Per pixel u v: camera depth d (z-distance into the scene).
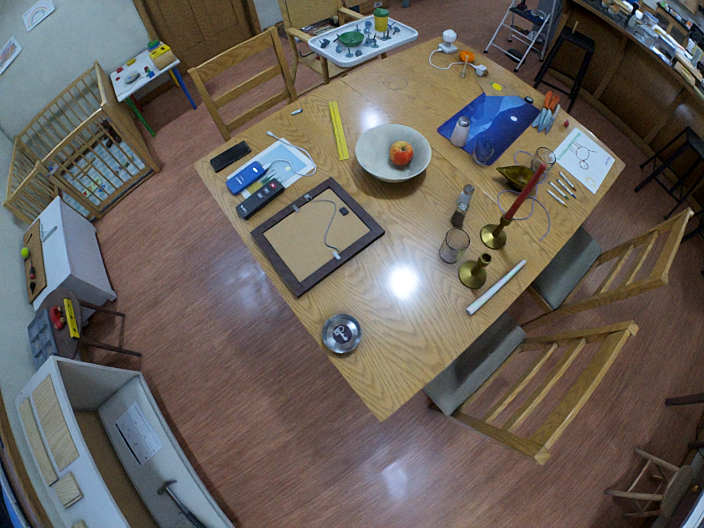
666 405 1.246
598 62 1.805
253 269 1.712
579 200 0.918
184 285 1.699
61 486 0.648
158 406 1.448
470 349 1.052
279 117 1.107
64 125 1.915
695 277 1.520
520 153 0.996
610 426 1.270
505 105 1.088
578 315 1.514
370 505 1.247
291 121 1.093
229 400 1.458
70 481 0.661
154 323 1.622
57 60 1.439
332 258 0.862
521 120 1.055
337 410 1.425
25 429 0.717
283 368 1.510
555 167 0.971
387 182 0.967
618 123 2.011
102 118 2.176
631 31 1.261
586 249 1.163
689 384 1.261
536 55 2.420
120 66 1.943
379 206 0.936
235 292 1.668
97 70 1.627
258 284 1.678
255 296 1.654
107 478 1.047
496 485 1.237
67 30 1.309
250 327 1.593
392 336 0.795
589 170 0.963
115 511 0.649
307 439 1.379
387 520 1.213
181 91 2.410
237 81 2.376
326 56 1.227
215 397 1.464
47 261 1.324
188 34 2.203
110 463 1.141
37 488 0.611
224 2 2.154
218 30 2.364
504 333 1.063
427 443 1.344
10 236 1.271
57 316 1.089
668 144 1.522
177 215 1.883
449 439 1.343
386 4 2.740
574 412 0.514
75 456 0.707
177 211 1.894
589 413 1.315
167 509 1.110
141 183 2.011
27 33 0.990
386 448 1.347
